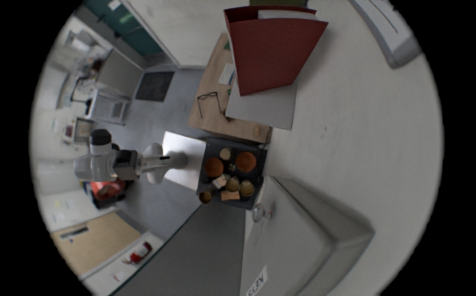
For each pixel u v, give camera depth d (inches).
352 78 4.76
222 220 36.16
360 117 4.27
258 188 33.16
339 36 5.16
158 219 63.37
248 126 33.20
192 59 57.78
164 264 13.28
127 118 70.31
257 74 12.47
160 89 68.36
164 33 36.45
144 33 40.28
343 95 5.83
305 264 2.20
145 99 69.29
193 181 38.98
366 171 3.42
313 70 10.83
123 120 70.73
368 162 3.41
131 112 70.19
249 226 28.67
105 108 75.28
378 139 2.97
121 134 70.12
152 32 33.91
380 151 2.78
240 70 11.09
